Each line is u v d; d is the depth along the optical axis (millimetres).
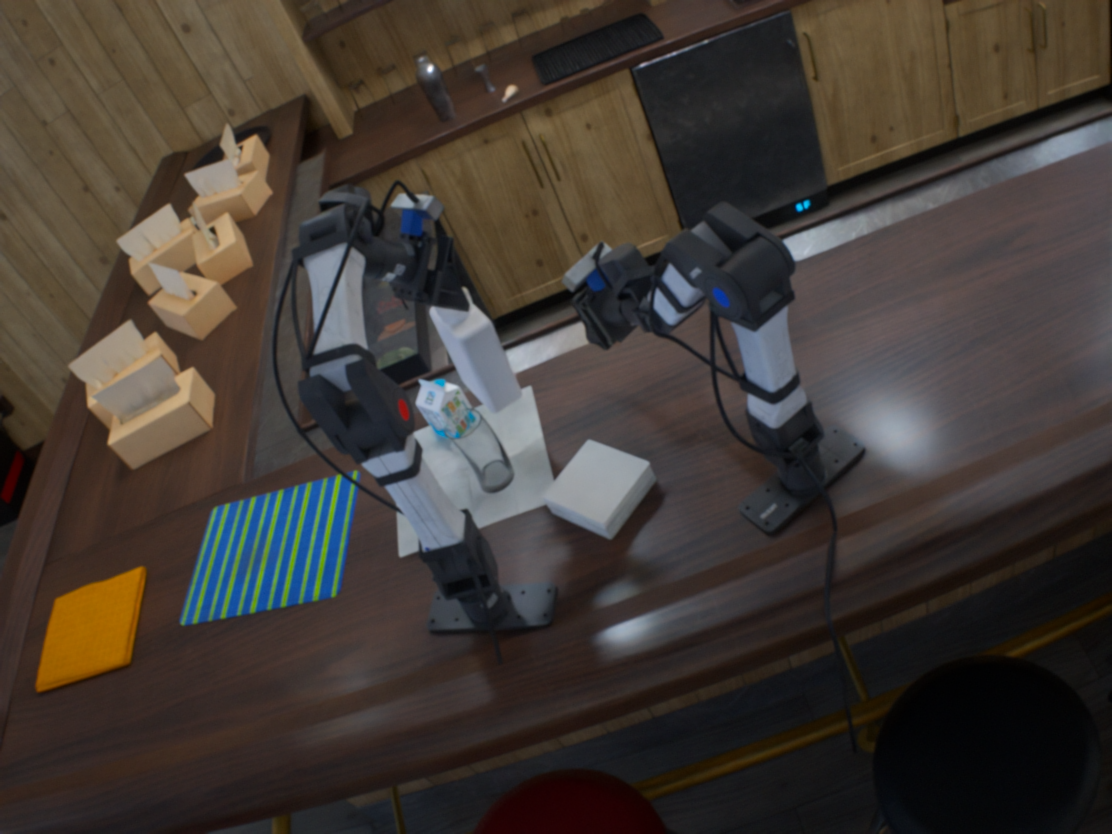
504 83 2982
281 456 1741
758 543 1175
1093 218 1343
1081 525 1031
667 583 1185
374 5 2872
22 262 3495
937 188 1584
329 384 996
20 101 3025
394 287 1233
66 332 3779
